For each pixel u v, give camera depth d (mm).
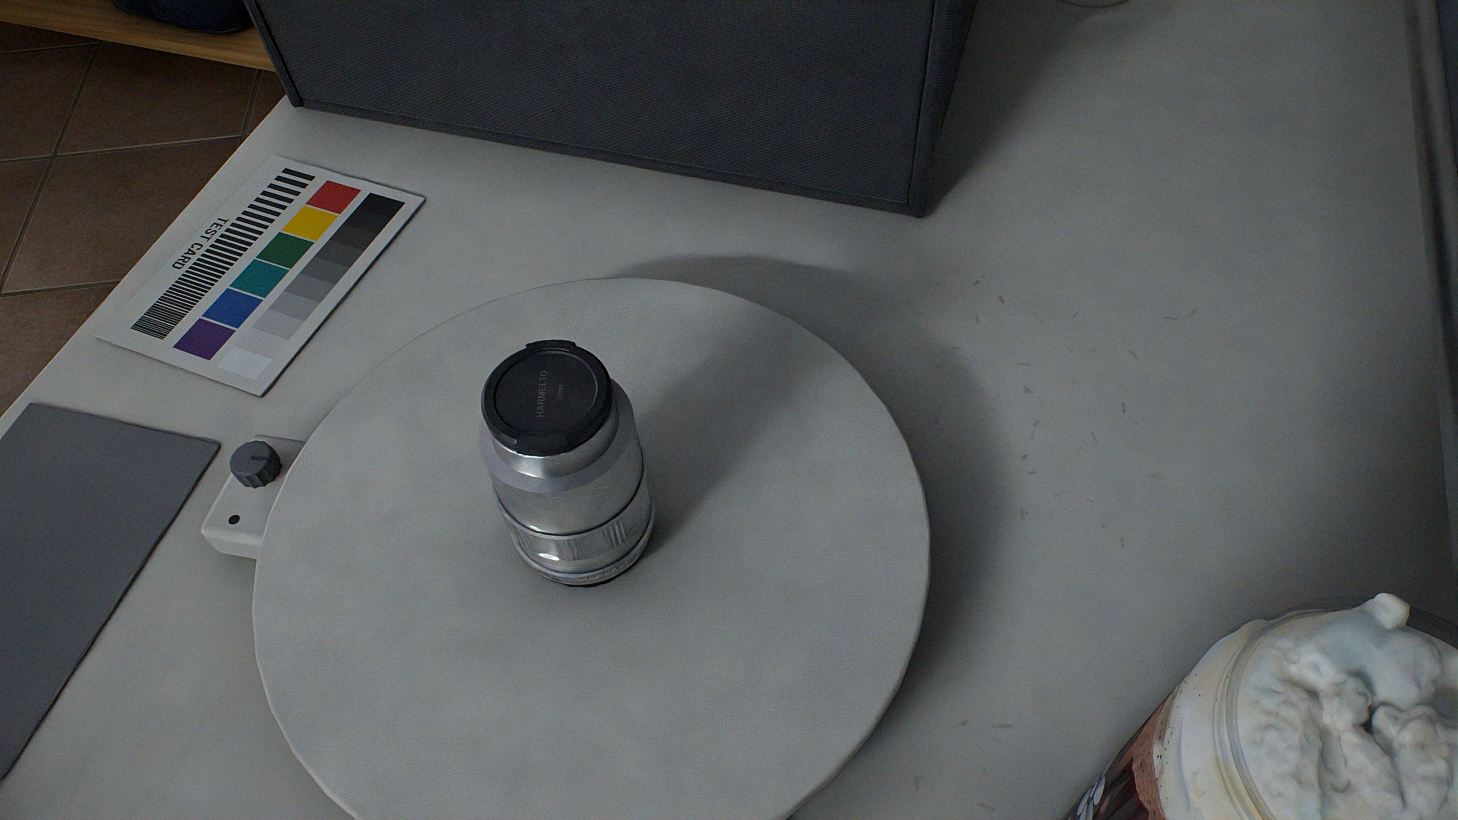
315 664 356
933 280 501
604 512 328
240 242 533
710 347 431
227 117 1712
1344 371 460
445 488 396
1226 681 201
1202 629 392
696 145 531
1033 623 396
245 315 503
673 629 358
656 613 362
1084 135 558
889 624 356
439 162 566
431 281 514
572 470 311
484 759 334
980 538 419
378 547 382
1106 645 390
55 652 403
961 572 410
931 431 450
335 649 359
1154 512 422
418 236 533
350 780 332
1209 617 395
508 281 512
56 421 470
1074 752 367
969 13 578
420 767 334
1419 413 445
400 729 341
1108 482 432
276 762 377
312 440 411
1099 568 409
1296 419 446
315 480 400
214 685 395
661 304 446
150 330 500
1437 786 175
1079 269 502
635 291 451
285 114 596
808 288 502
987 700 380
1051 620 397
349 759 336
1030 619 397
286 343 492
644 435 406
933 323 486
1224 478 430
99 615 412
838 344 480
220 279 518
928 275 503
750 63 481
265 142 582
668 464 398
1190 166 541
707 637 356
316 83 578
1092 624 395
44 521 439
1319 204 521
